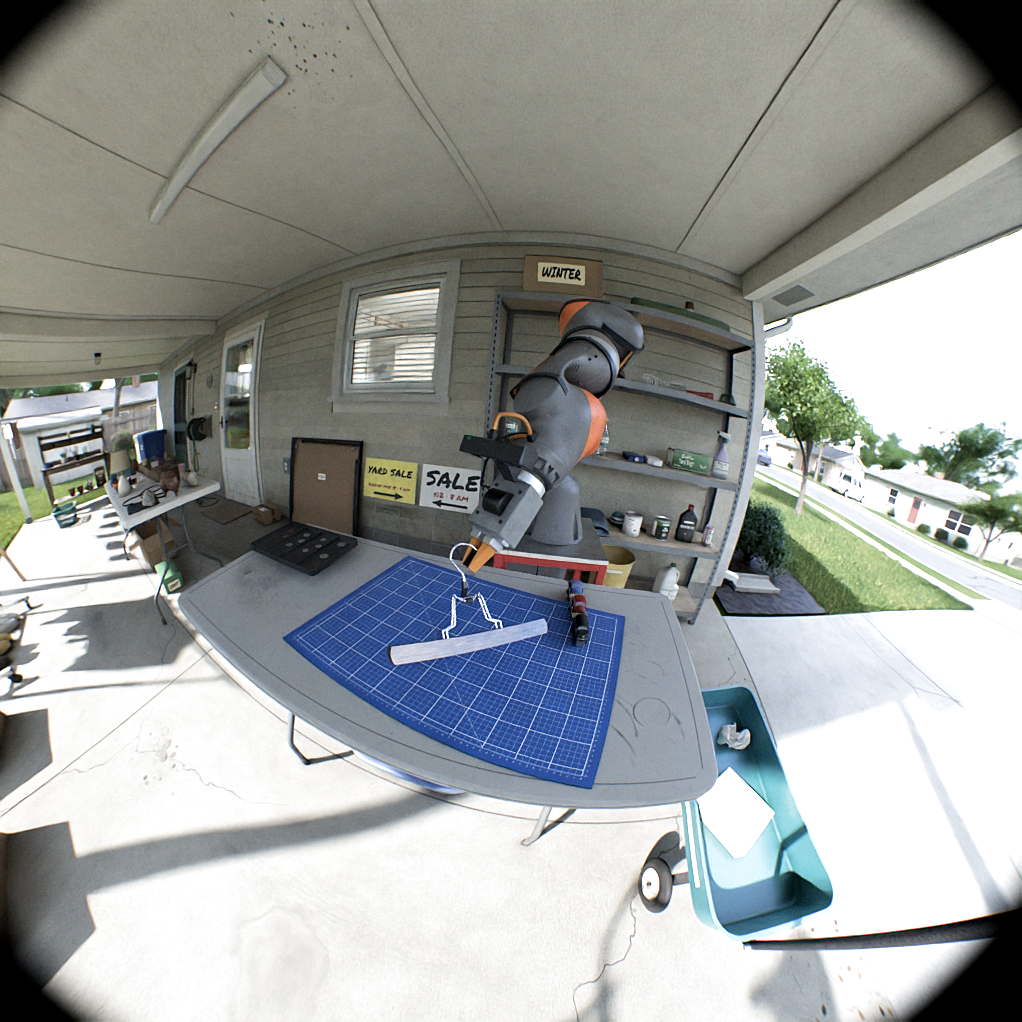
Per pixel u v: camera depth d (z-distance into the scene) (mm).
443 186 994
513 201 1151
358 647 516
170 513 2342
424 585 748
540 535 1064
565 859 448
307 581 690
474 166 812
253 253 1221
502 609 686
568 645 579
